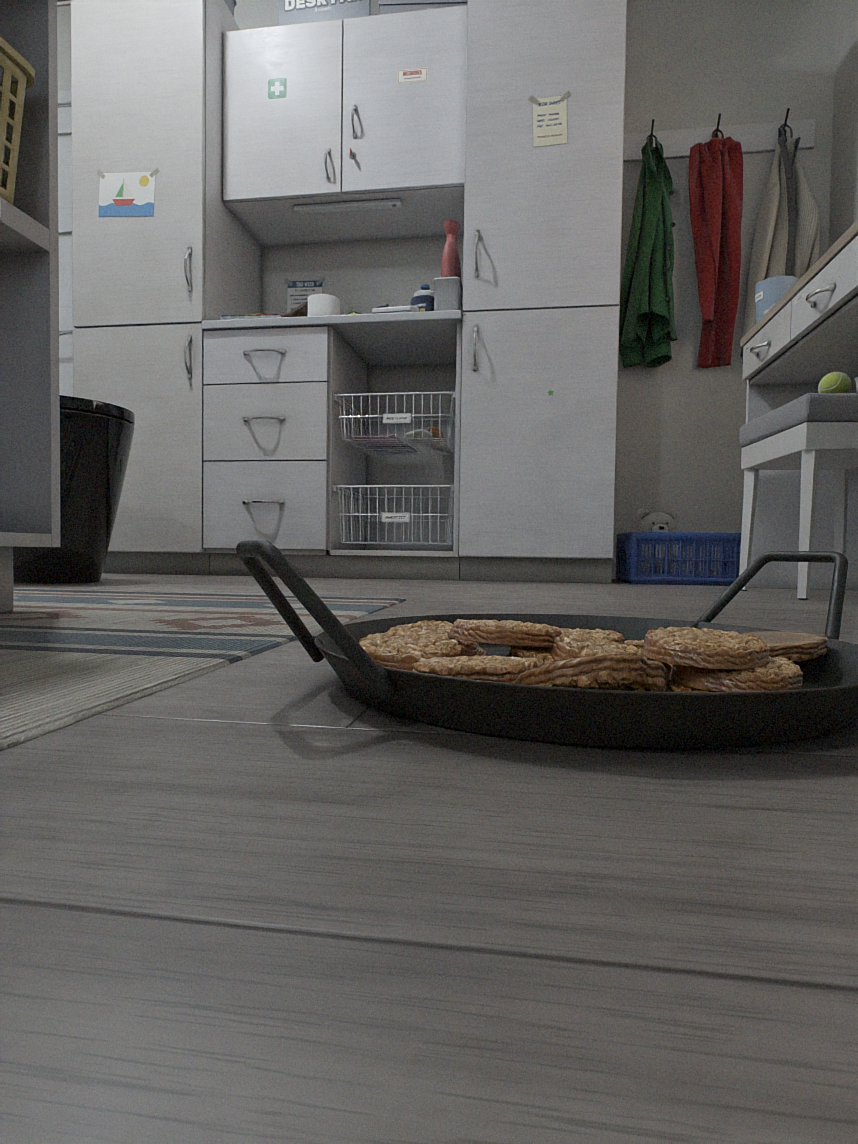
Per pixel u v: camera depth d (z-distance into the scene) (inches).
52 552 67.72
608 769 12.04
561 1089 4.84
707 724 12.80
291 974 6.10
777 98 100.26
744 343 80.14
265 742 13.42
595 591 69.21
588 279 85.35
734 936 6.81
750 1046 5.29
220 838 8.95
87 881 7.75
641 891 7.70
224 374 93.30
